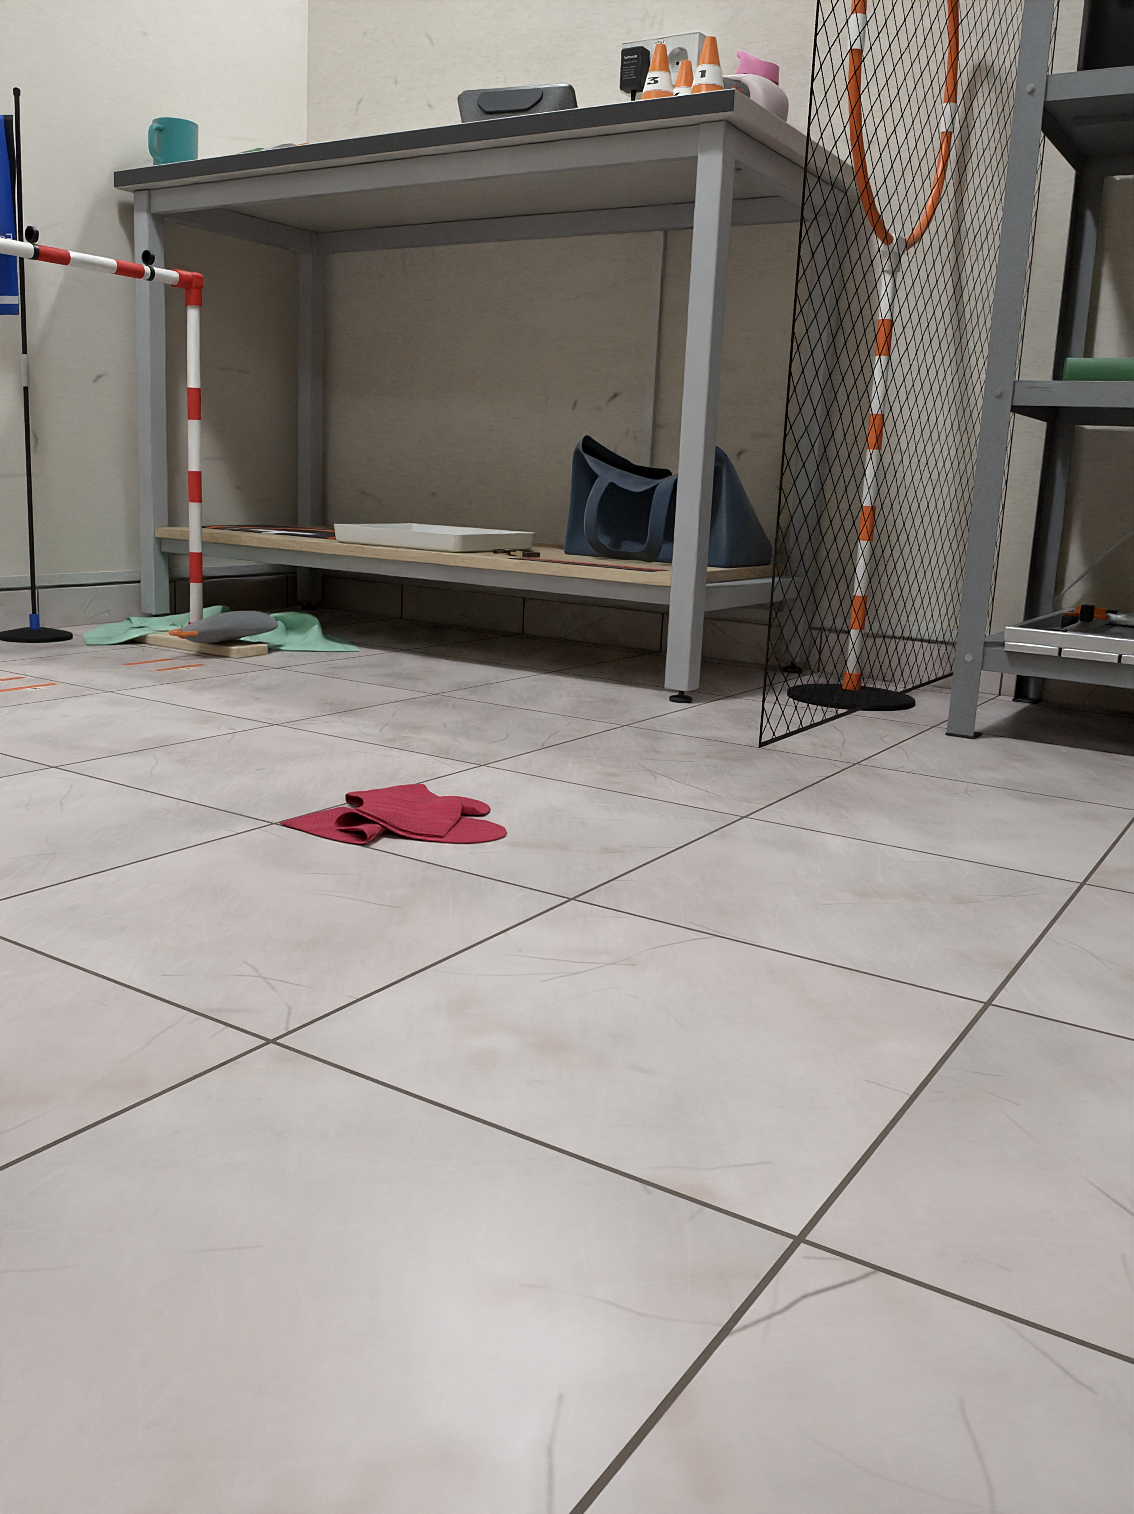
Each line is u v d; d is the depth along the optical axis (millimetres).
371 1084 642
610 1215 537
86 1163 556
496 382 2429
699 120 1626
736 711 1744
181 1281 479
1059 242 1859
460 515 2524
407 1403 422
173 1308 463
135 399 2333
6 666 1825
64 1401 414
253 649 2022
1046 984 816
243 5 2393
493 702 1723
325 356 2647
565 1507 382
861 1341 464
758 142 1706
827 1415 425
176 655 2000
